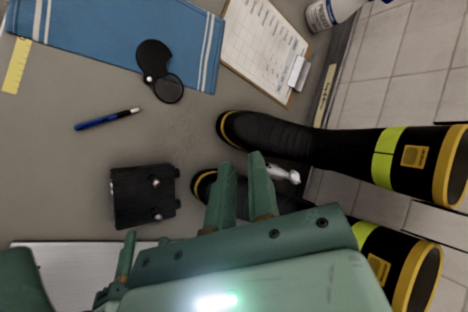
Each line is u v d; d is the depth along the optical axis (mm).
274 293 71
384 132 371
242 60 534
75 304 410
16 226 351
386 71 567
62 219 384
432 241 312
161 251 111
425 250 285
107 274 434
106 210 421
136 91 417
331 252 75
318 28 633
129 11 388
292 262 77
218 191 150
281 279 74
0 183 332
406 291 269
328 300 64
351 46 672
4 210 340
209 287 83
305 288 69
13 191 342
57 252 381
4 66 315
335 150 442
